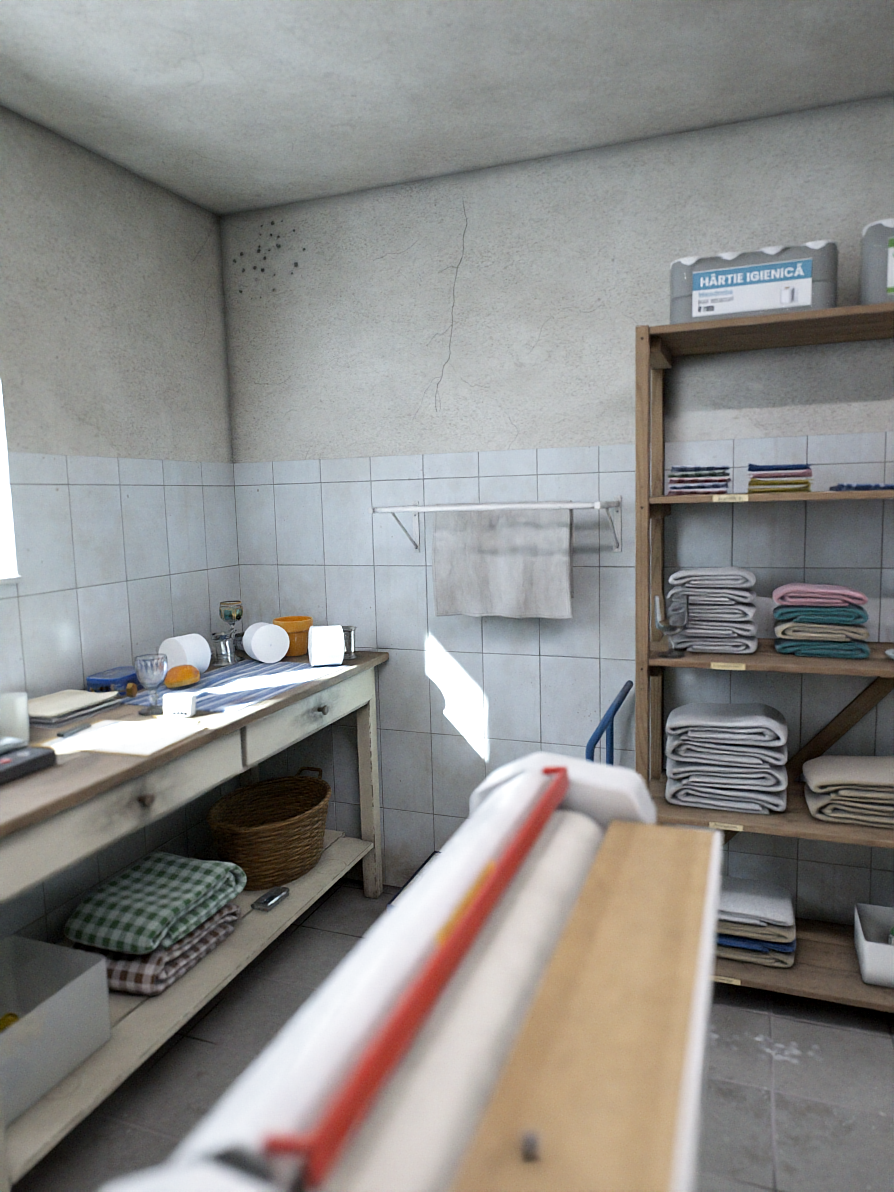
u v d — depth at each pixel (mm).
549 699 2717
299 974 2473
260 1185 575
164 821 2730
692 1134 664
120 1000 2007
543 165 2523
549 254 2547
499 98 2136
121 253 2506
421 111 2197
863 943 2154
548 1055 764
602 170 2462
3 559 2180
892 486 2010
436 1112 689
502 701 2779
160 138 2316
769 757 2199
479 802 1406
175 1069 2071
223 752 2035
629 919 1004
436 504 2647
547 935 984
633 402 2508
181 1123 1889
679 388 2455
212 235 2922
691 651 2270
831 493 1976
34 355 2210
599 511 2586
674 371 2454
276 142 2362
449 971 803
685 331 2064
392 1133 658
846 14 1799
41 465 2237
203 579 2904
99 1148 1822
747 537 2434
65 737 1910
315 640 2603
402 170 2587
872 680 2357
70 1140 1847
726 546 2459
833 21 1825
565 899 1073
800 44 1916
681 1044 774
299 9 1727
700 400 2437
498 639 2758
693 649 2256
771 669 2073
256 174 2587
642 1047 771
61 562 2307
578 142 2416
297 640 2850
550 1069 745
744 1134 1813
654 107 2209
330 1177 619
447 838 2916
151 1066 2084
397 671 2911
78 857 1600
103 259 2437
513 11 1755
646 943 949
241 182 2648
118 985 2018
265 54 1897
